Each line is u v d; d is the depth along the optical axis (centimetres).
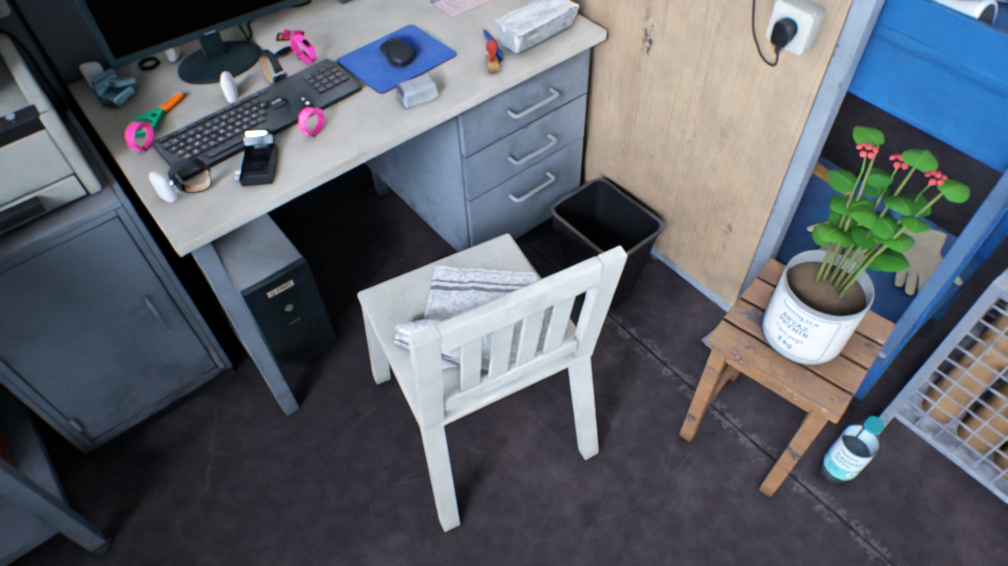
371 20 174.3
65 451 181.2
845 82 130.0
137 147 140.2
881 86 131.5
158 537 166.4
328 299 212.3
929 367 156.8
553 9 164.6
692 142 169.2
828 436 180.4
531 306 111.1
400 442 181.6
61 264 138.6
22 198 130.4
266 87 153.2
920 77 124.6
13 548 145.4
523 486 173.4
